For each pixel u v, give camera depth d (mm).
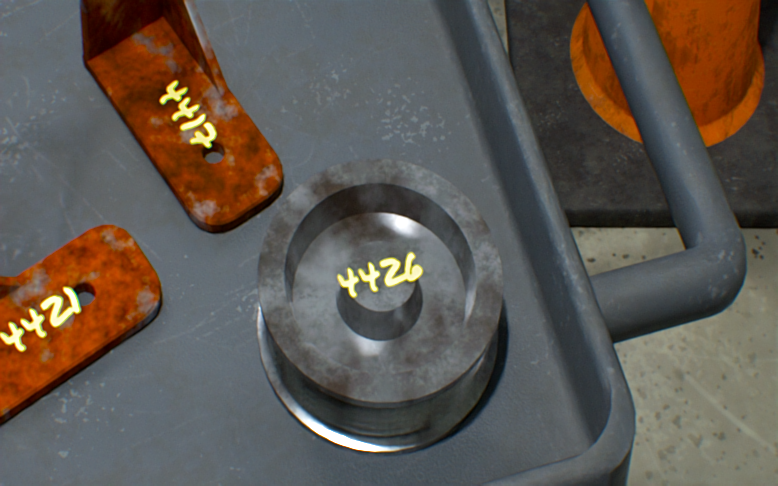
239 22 1066
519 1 2241
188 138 1015
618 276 952
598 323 927
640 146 2140
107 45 1041
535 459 933
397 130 1032
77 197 1000
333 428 931
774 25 2240
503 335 968
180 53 1044
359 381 913
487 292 942
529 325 972
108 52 1042
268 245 951
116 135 1022
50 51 1049
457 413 939
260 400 943
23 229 988
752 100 2174
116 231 982
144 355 953
